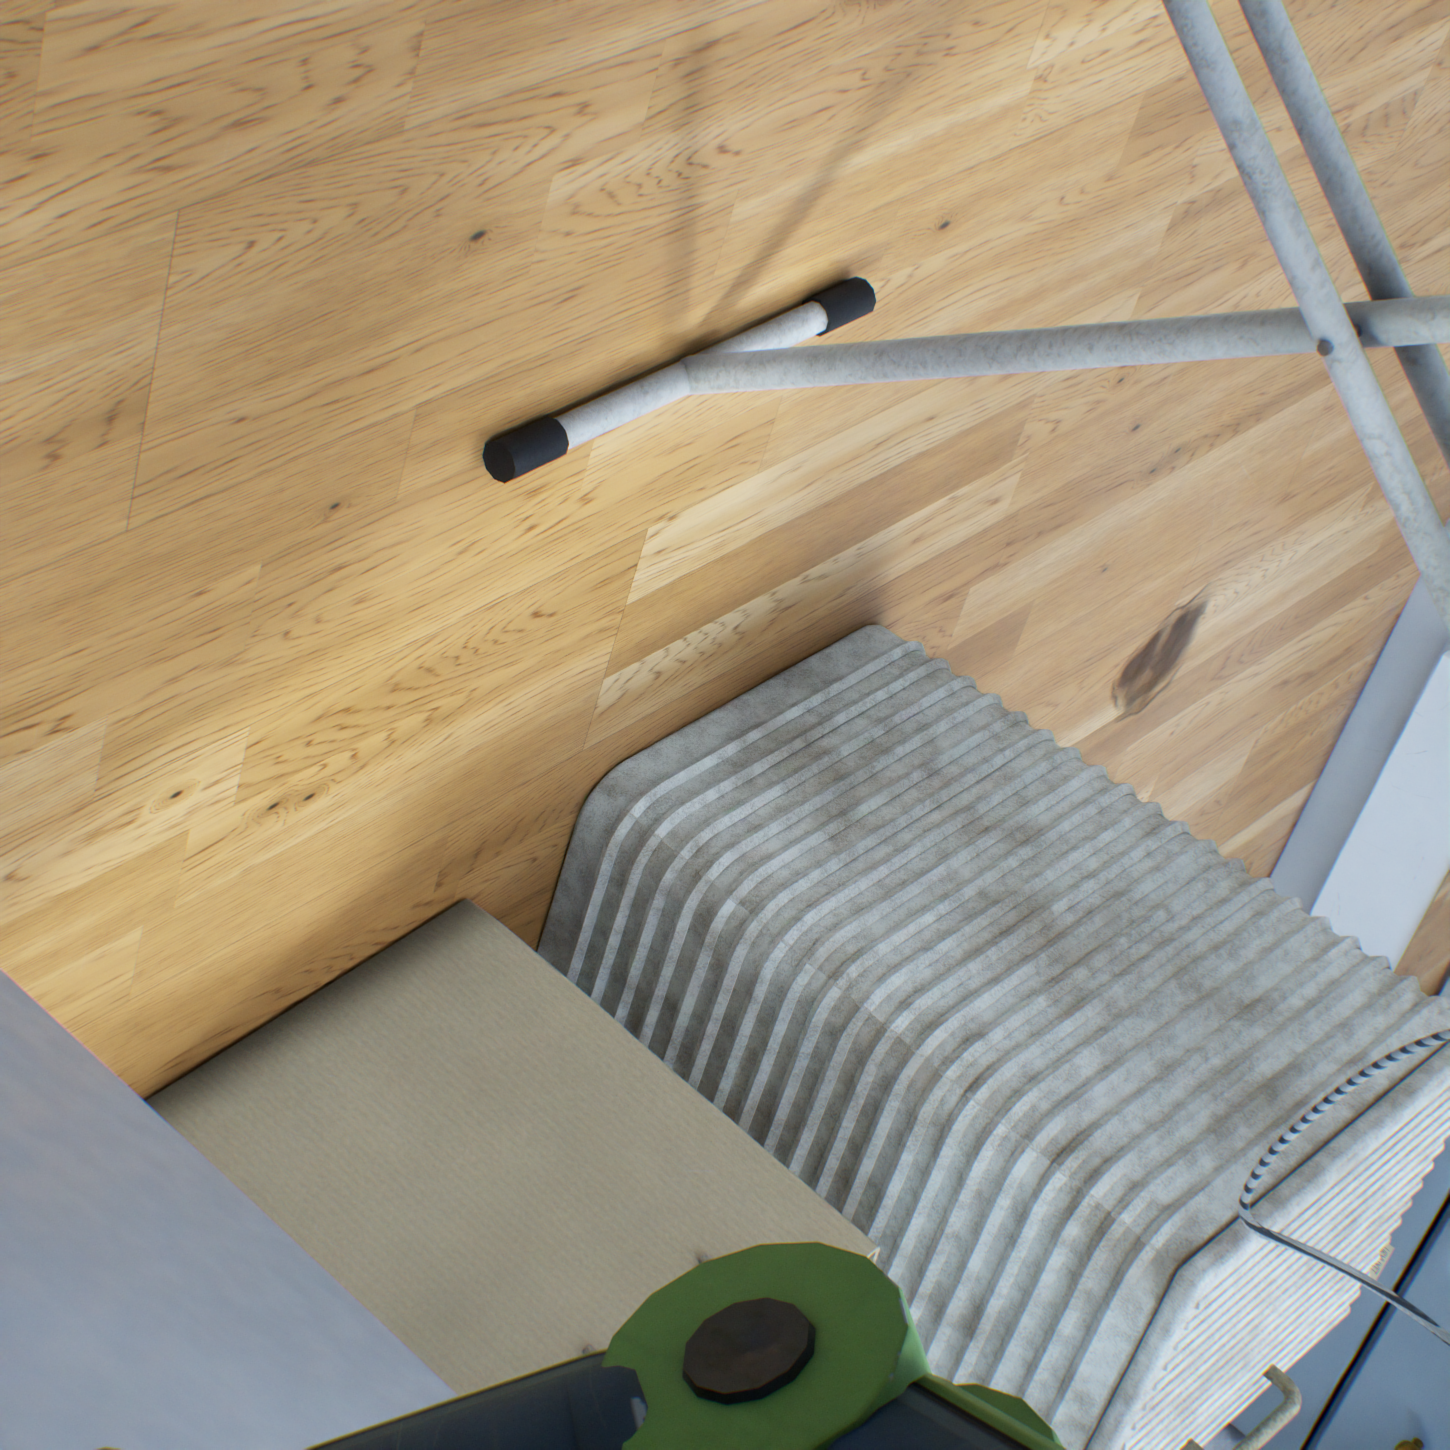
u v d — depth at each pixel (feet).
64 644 6.120
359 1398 5.041
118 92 5.319
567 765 8.001
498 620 7.302
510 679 7.512
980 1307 7.810
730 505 7.816
